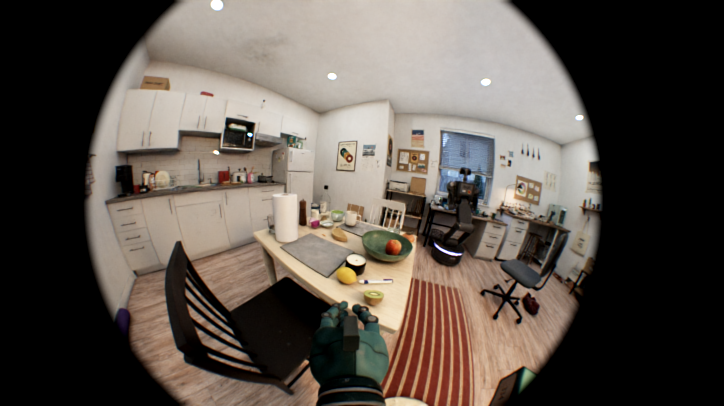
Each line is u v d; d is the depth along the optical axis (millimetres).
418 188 2435
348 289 357
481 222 1485
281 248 534
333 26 613
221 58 654
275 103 1919
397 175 2743
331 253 544
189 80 572
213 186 1074
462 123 1738
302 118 2558
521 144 987
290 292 571
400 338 585
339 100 2264
